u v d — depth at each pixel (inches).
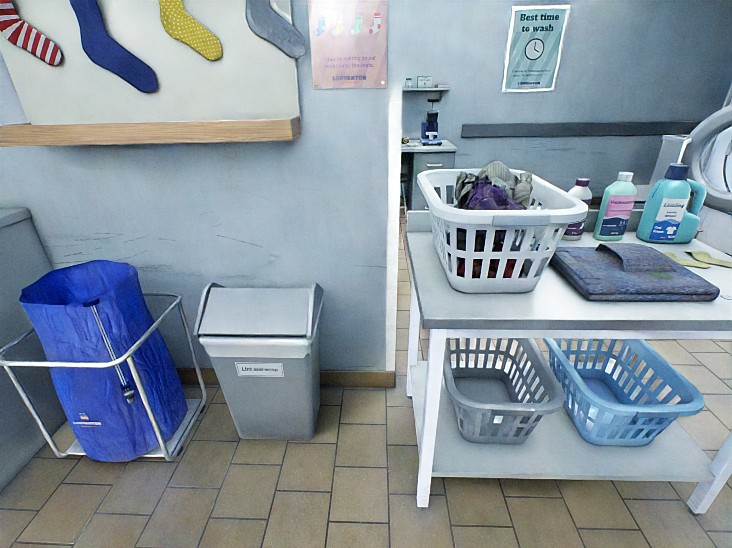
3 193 56.08
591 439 48.56
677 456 47.14
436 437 50.62
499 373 59.90
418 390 58.56
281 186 53.87
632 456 47.32
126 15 44.40
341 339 65.82
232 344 49.34
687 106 153.01
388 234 56.45
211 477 54.42
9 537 47.31
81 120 50.08
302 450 58.26
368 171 52.39
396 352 79.41
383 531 47.31
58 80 47.94
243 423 58.29
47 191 55.66
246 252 58.89
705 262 43.51
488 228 33.47
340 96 48.20
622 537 45.98
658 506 49.25
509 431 50.95
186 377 70.94
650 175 166.11
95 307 46.39
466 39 145.82
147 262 60.44
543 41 144.73
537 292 38.29
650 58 145.96
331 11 43.91
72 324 45.57
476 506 49.89
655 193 47.53
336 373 68.91
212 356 51.15
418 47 147.73
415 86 154.06
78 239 59.07
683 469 45.53
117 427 52.13
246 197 54.83
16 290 55.38
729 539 45.40
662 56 145.48
